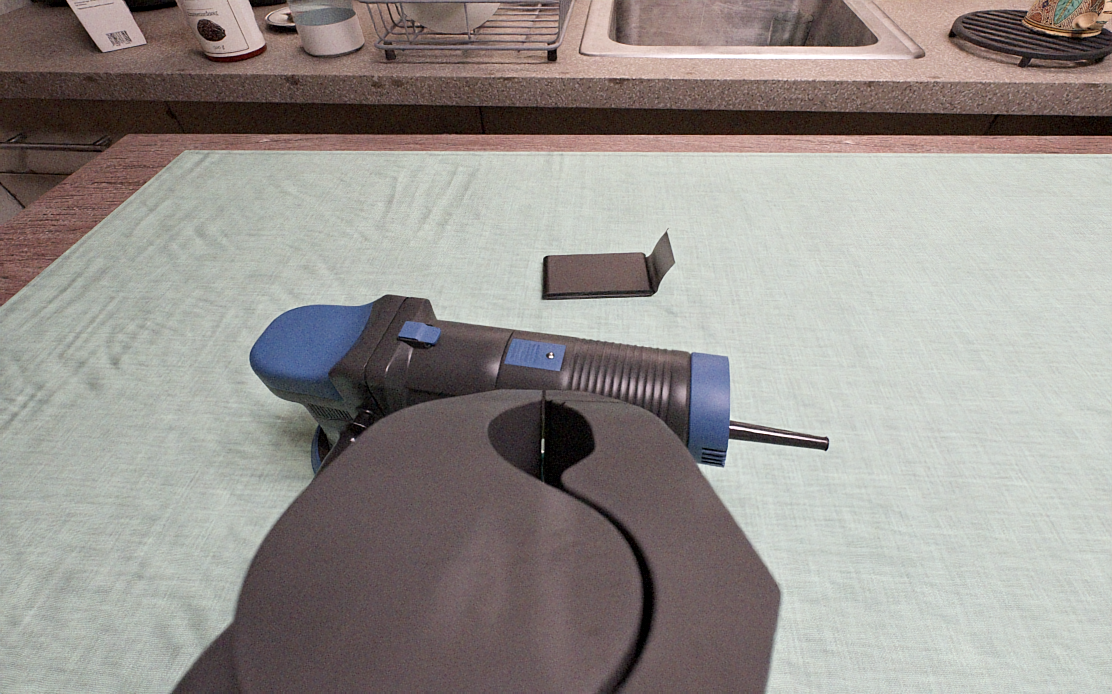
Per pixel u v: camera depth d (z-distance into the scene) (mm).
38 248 474
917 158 533
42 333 395
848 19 764
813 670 230
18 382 362
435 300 406
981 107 587
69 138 806
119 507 294
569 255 427
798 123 662
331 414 246
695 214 476
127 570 270
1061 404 322
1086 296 387
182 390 352
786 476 295
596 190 510
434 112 705
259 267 442
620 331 377
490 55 670
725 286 407
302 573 52
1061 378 336
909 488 287
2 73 690
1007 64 596
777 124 666
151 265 449
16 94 713
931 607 246
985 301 386
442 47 629
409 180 534
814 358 354
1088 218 453
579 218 478
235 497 296
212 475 307
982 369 343
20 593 264
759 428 227
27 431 333
